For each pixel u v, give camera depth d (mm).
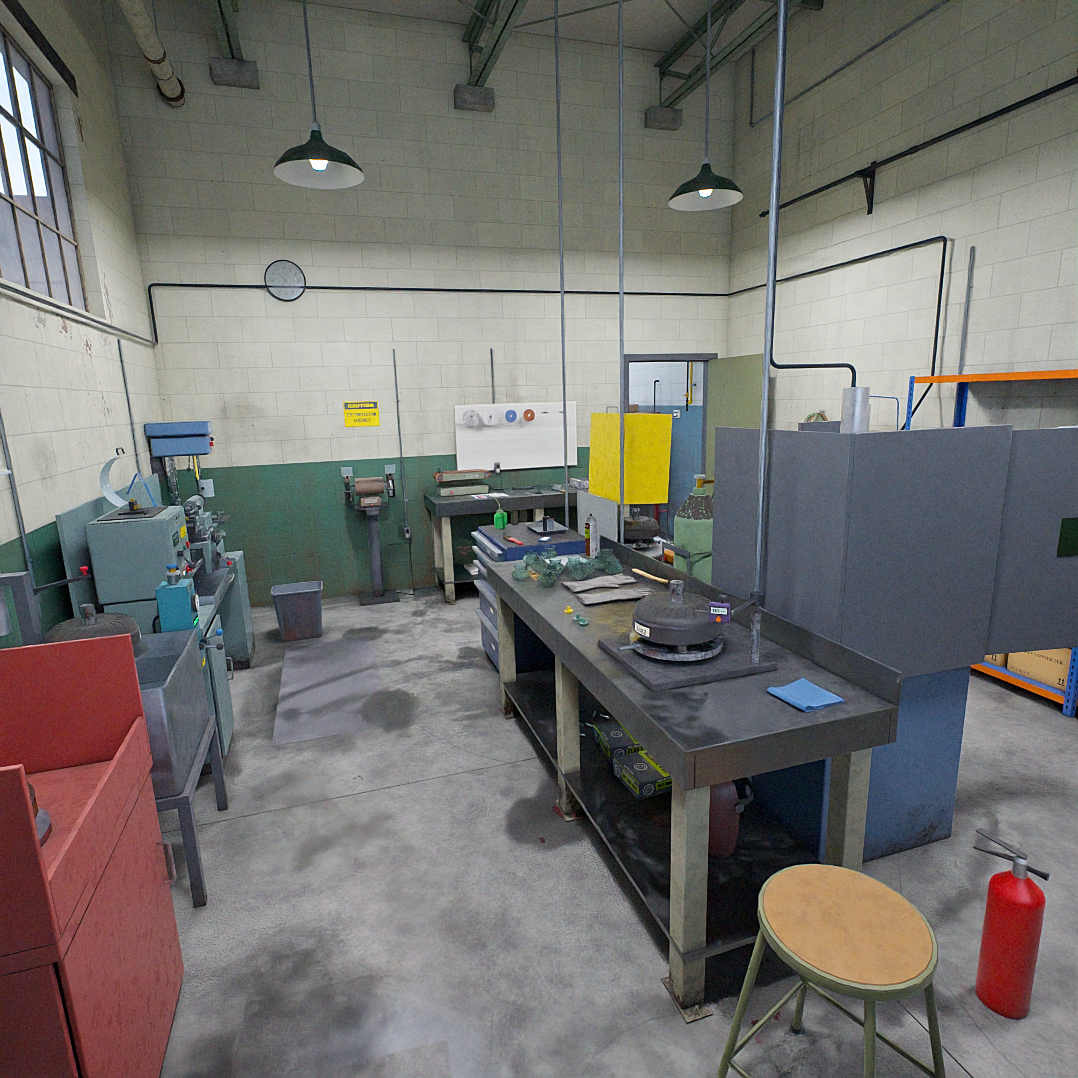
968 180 4196
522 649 3929
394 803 2916
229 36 4637
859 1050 1763
